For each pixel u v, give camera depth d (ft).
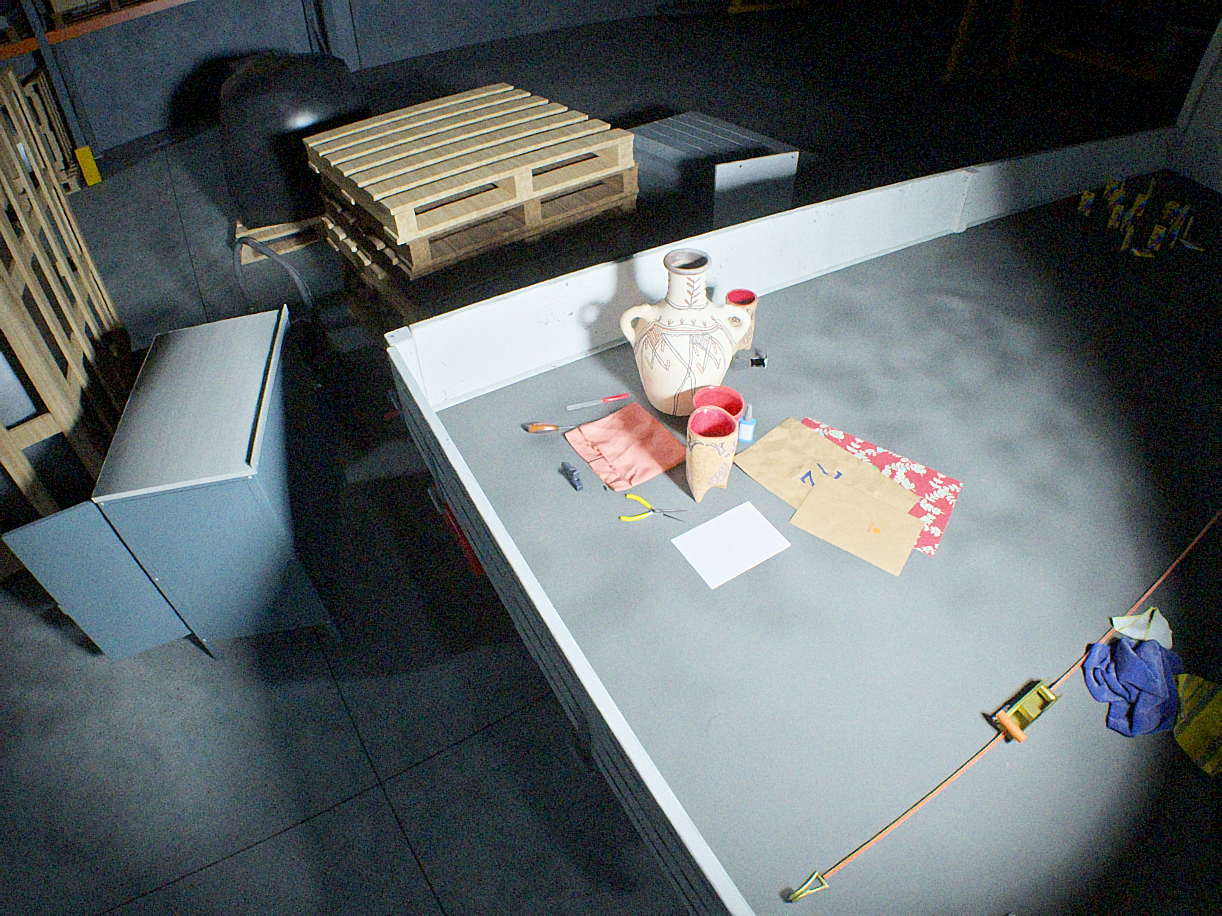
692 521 5.073
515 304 5.799
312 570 7.326
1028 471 5.296
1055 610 4.367
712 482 5.054
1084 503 5.027
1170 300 7.192
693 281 5.121
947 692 4.020
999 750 3.717
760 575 4.719
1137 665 3.726
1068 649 4.145
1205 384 6.056
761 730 3.939
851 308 6.961
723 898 2.595
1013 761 3.658
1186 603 4.289
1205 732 3.586
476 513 4.228
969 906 3.107
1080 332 6.674
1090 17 21.916
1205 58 9.090
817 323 6.778
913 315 6.869
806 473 5.358
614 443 5.590
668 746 3.898
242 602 7.189
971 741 3.779
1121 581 4.483
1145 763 3.519
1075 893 3.060
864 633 4.359
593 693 3.288
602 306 6.279
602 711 3.222
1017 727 3.656
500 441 5.719
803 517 5.050
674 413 5.848
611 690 4.164
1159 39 21.139
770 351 6.468
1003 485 5.202
